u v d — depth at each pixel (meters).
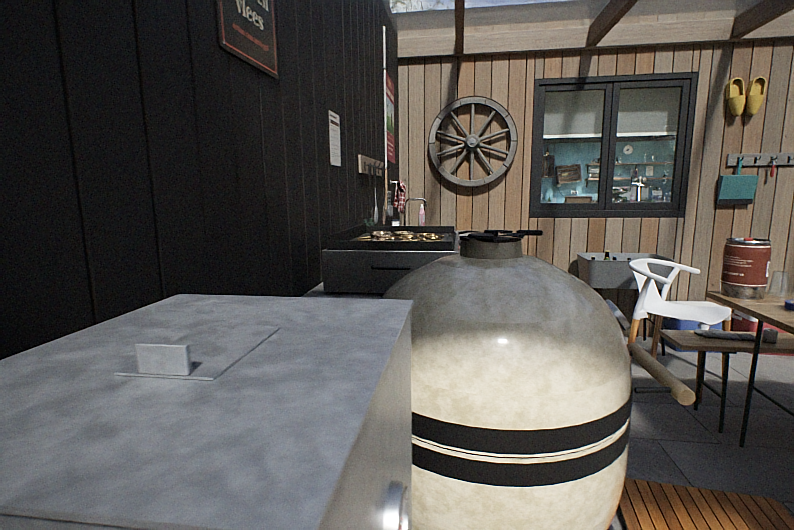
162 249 0.760
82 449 0.232
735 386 2.723
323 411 0.270
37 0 0.531
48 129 0.548
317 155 1.577
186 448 0.232
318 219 1.605
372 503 0.304
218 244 0.936
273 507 0.188
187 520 0.181
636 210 3.494
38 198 0.536
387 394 0.363
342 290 1.419
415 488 0.731
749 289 1.811
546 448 0.661
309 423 0.256
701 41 3.192
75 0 0.583
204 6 0.874
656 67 3.301
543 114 3.486
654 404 2.507
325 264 1.412
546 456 0.670
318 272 1.606
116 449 0.232
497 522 0.683
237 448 0.232
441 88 3.545
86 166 0.604
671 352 3.295
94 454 0.228
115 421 0.261
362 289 1.408
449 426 0.679
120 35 0.661
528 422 0.655
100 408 0.277
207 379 0.315
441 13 3.451
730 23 3.144
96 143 0.620
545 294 0.734
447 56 3.483
